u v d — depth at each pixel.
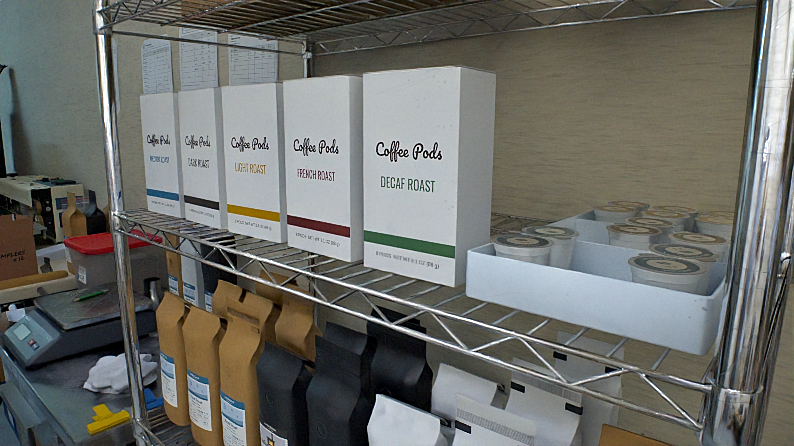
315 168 0.555
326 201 0.550
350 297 1.144
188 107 0.719
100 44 0.777
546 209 0.809
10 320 1.389
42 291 1.569
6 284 1.571
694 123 0.655
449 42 0.883
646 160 0.701
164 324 0.858
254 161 0.629
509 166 0.842
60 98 2.277
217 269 1.286
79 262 1.574
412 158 0.465
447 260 0.457
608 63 0.716
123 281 0.851
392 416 0.548
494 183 0.865
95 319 1.229
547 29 0.766
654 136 0.690
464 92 0.430
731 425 0.271
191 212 0.756
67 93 2.204
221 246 0.608
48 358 1.161
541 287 0.383
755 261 0.257
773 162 0.246
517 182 0.836
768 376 0.612
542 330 0.843
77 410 0.993
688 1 0.638
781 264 0.585
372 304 0.452
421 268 0.477
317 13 0.801
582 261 0.478
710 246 0.417
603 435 0.506
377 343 0.752
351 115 0.511
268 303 0.868
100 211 1.770
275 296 1.005
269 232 0.631
